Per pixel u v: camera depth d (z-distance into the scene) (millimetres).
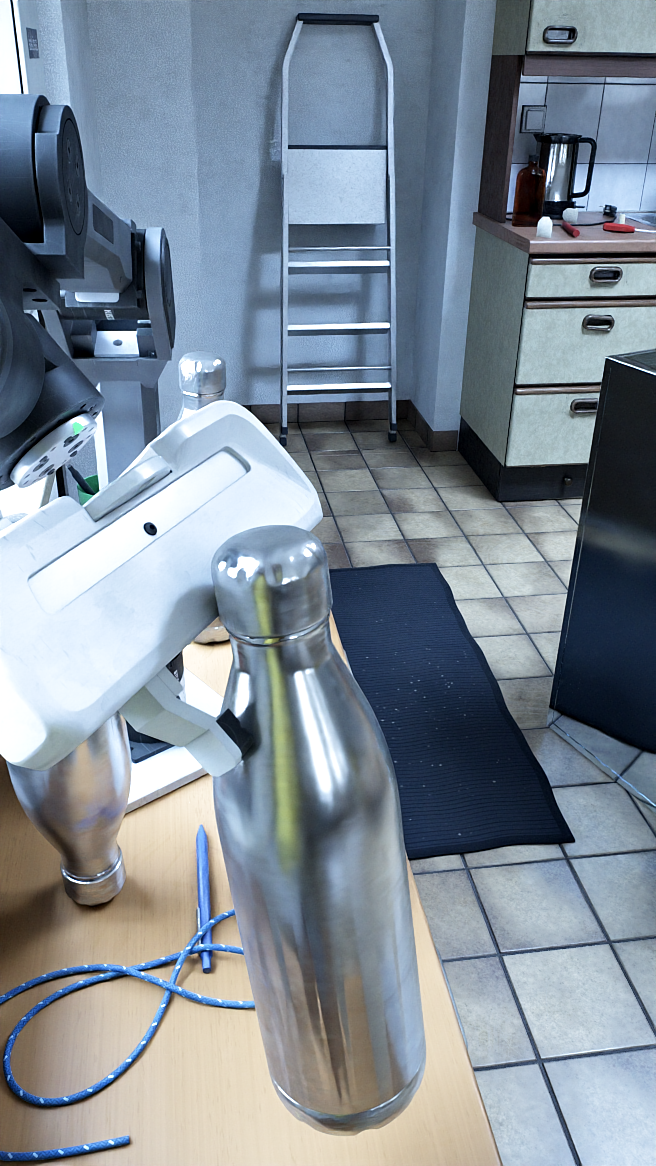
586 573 2002
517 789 2034
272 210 3662
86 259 505
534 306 2977
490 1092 1442
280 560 347
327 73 3465
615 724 2027
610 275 2986
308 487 455
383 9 3393
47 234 362
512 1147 1369
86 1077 583
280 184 3622
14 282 334
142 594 357
